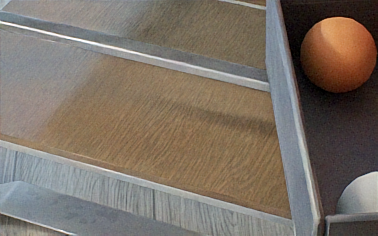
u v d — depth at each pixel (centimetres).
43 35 109.4
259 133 120.2
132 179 117.2
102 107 124.7
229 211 133.9
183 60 104.4
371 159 45.8
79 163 119.2
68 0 142.8
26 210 130.9
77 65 131.3
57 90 127.5
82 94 126.8
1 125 122.8
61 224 128.8
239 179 114.4
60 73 130.2
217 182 114.2
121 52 106.4
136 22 138.1
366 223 36.8
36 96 126.8
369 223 36.8
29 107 125.2
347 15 50.1
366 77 48.0
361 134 47.1
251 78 101.8
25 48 134.5
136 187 137.8
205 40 134.5
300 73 50.7
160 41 134.7
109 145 119.4
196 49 133.1
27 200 132.3
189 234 126.9
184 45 133.8
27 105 125.5
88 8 141.1
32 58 132.8
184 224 132.4
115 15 139.6
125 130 121.4
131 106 124.7
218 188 113.5
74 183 138.8
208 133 120.5
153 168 116.2
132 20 138.5
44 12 140.7
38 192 133.3
